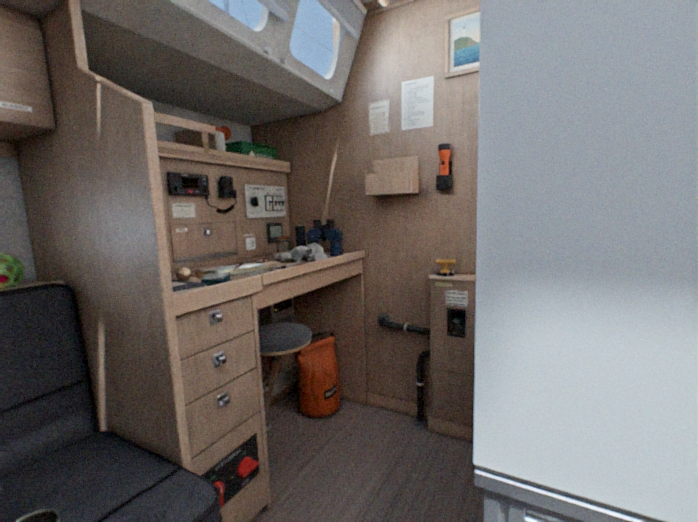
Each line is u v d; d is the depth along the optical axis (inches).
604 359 13.38
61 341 38.81
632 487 13.51
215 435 41.70
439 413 66.15
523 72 13.36
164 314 32.77
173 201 55.95
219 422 42.15
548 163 13.38
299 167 77.81
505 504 17.05
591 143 12.66
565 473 14.60
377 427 68.92
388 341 73.09
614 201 12.57
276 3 47.67
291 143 77.96
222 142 65.09
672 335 12.31
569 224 13.32
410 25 62.27
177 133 65.95
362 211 71.85
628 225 12.47
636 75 11.82
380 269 71.69
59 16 34.56
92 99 33.79
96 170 35.16
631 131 12.08
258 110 70.85
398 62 64.18
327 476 56.53
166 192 54.87
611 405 13.48
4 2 33.62
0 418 34.42
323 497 52.37
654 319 12.49
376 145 68.43
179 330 37.08
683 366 12.28
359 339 75.52
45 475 33.11
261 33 48.40
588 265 13.21
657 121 11.72
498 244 14.62
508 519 17.08
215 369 41.34
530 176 13.73
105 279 37.20
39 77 36.18
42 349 37.31
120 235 34.69
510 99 13.69
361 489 53.63
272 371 58.39
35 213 42.97
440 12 59.62
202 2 39.99
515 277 14.49
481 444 16.15
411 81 63.51
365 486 54.19
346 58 66.43
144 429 37.58
